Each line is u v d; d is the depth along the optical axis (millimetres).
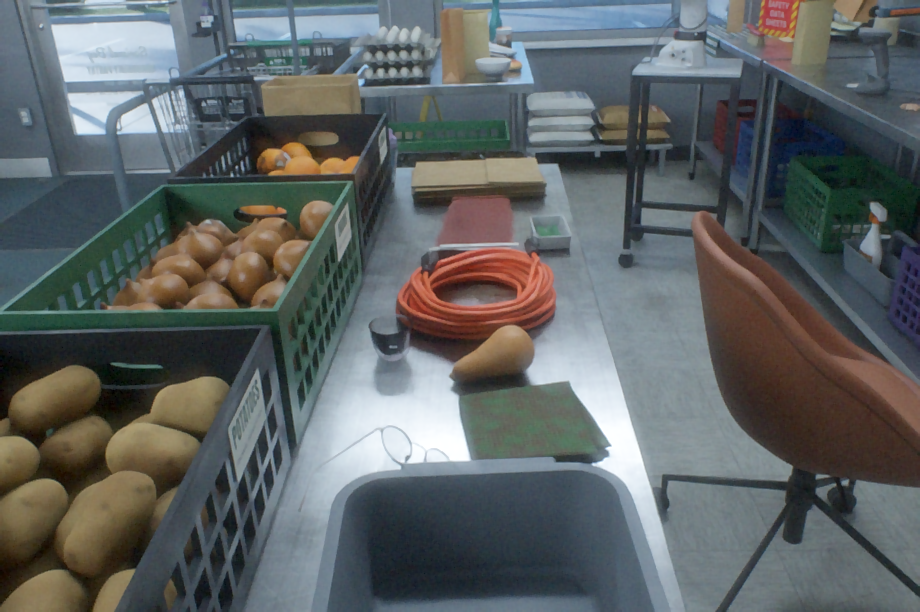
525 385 1094
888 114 2458
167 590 637
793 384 1442
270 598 760
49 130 5388
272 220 1281
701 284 1676
